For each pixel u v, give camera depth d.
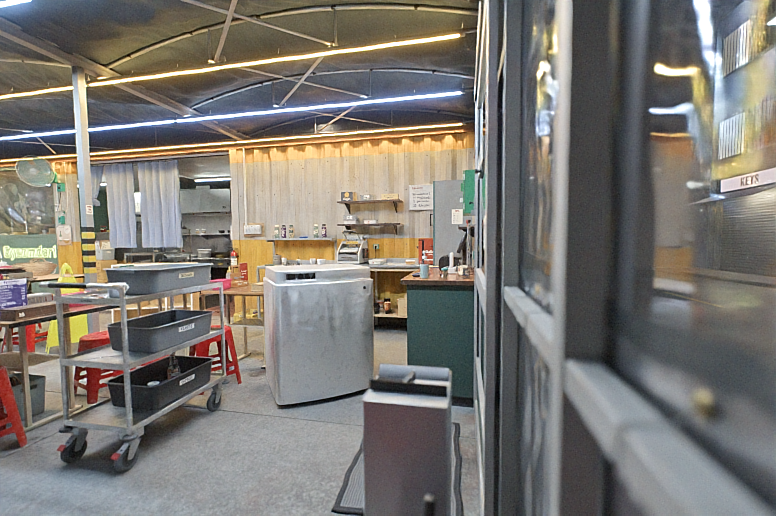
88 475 1.783
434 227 3.733
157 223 5.752
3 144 6.136
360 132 4.729
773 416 0.221
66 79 3.434
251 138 5.078
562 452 0.455
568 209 0.436
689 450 0.252
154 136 5.519
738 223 12.158
